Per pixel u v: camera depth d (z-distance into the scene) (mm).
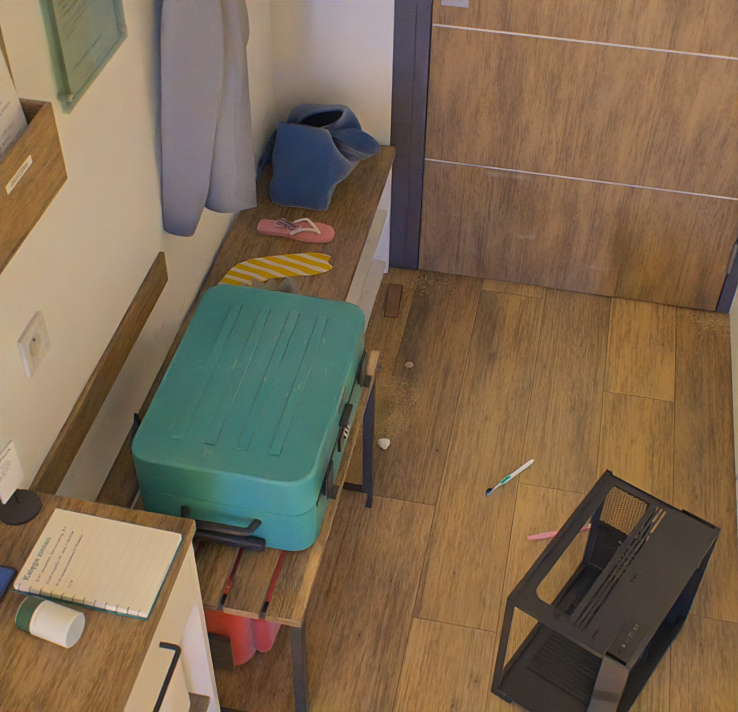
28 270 1805
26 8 1665
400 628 2564
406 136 3151
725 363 3208
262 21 2920
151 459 1972
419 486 2866
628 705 2399
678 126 2954
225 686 2387
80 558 1689
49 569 1674
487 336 3276
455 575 2671
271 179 3044
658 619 2157
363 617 2584
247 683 2393
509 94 2992
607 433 3007
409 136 3149
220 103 2198
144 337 2398
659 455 2953
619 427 3023
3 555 1708
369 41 2979
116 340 2203
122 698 1540
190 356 2161
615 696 2148
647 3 2740
